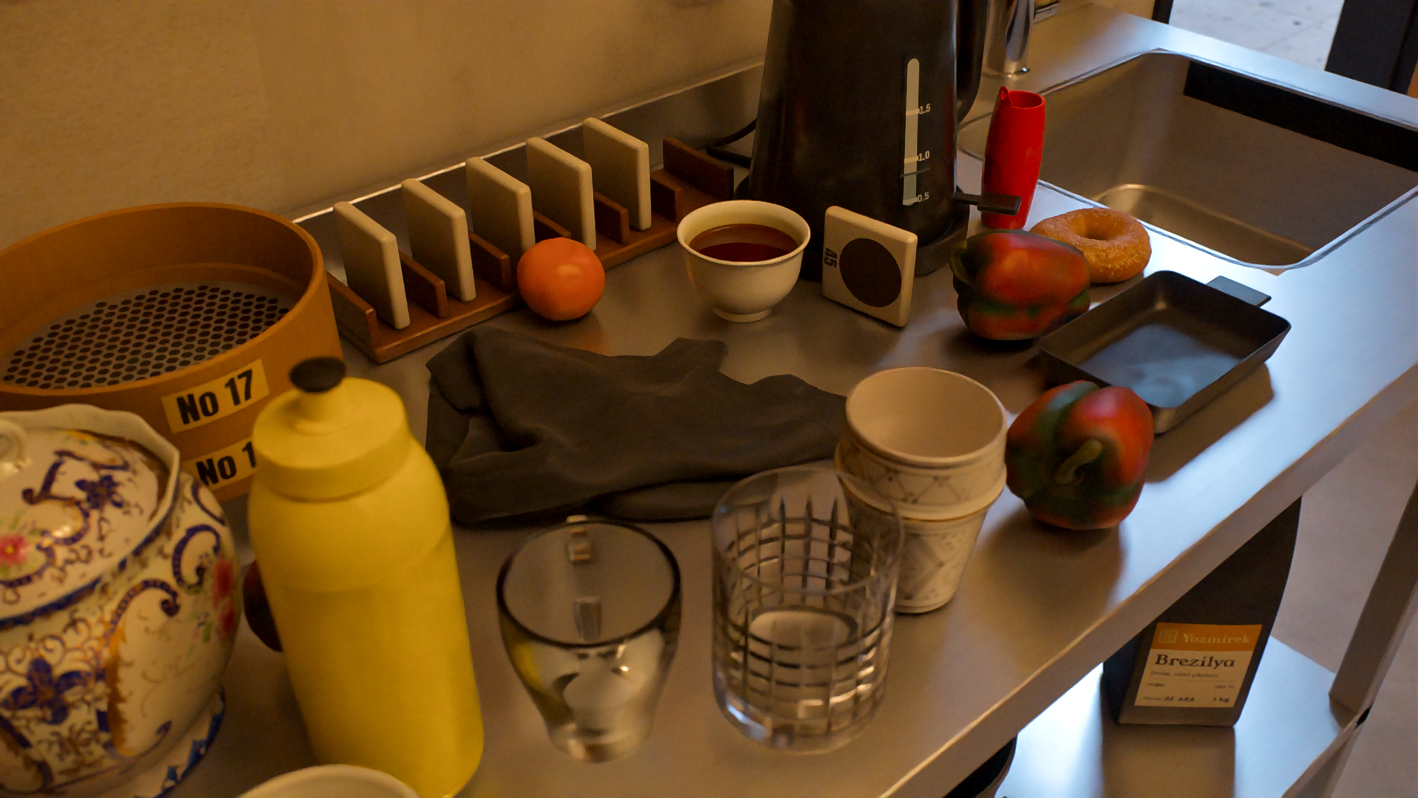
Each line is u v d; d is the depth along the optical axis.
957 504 0.595
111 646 0.489
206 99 0.819
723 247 0.877
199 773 0.575
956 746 0.591
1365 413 0.801
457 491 0.695
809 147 0.887
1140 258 0.913
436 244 0.873
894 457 0.584
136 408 0.603
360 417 0.462
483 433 0.756
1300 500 1.264
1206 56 1.281
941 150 0.903
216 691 0.602
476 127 0.966
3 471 0.501
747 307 0.856
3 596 0.478
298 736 0.592
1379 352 0.846
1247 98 1.251
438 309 0.859
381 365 0.841
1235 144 1.279
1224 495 0.728
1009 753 1.124
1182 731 1.419
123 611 0.496
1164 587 0.689
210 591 0.534
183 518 0.534
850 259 0.870
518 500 0.688
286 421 0.462
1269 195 1.273
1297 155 1.234
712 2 1.067
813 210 0.907
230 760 0.581
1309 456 0.761
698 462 0.713
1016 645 0.635
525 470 0.685
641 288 0.919
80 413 0.567
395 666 0.496
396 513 0.465
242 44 0.818
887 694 0.610
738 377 0.827
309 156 0.885
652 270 0.939
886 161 0.882
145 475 0.542
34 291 0.725
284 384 0.652
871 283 0.868
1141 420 0.682
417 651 0.499
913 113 0.871
